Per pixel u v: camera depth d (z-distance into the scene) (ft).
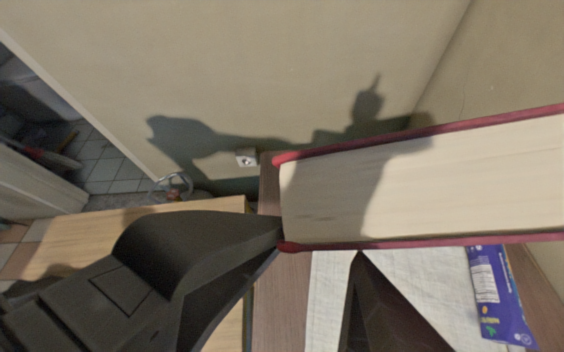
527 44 1.138
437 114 1.873
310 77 1.921
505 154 0.227
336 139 2.596
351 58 1.785
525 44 1.148
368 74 1.904
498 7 1.279
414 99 2.128
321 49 1.722
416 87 2.016
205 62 1.793
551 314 1.026
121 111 2.198
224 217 0.236
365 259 0.304
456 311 1.061
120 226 1.637
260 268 0.294
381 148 0.265
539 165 0.216
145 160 2.876
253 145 2.663
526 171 0.217
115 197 4.572
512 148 0.226
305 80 1.945
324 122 2.367
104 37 1.621
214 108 2.185
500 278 0.981
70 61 1.768
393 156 0.258
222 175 3.200
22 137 5.913
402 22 1.570
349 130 2.473
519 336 0.869
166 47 1.688
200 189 3.533
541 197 0.208
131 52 1.715
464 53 1.547
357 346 0.235
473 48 1.469
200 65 1.813
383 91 2.049
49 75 1.877
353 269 0.324
